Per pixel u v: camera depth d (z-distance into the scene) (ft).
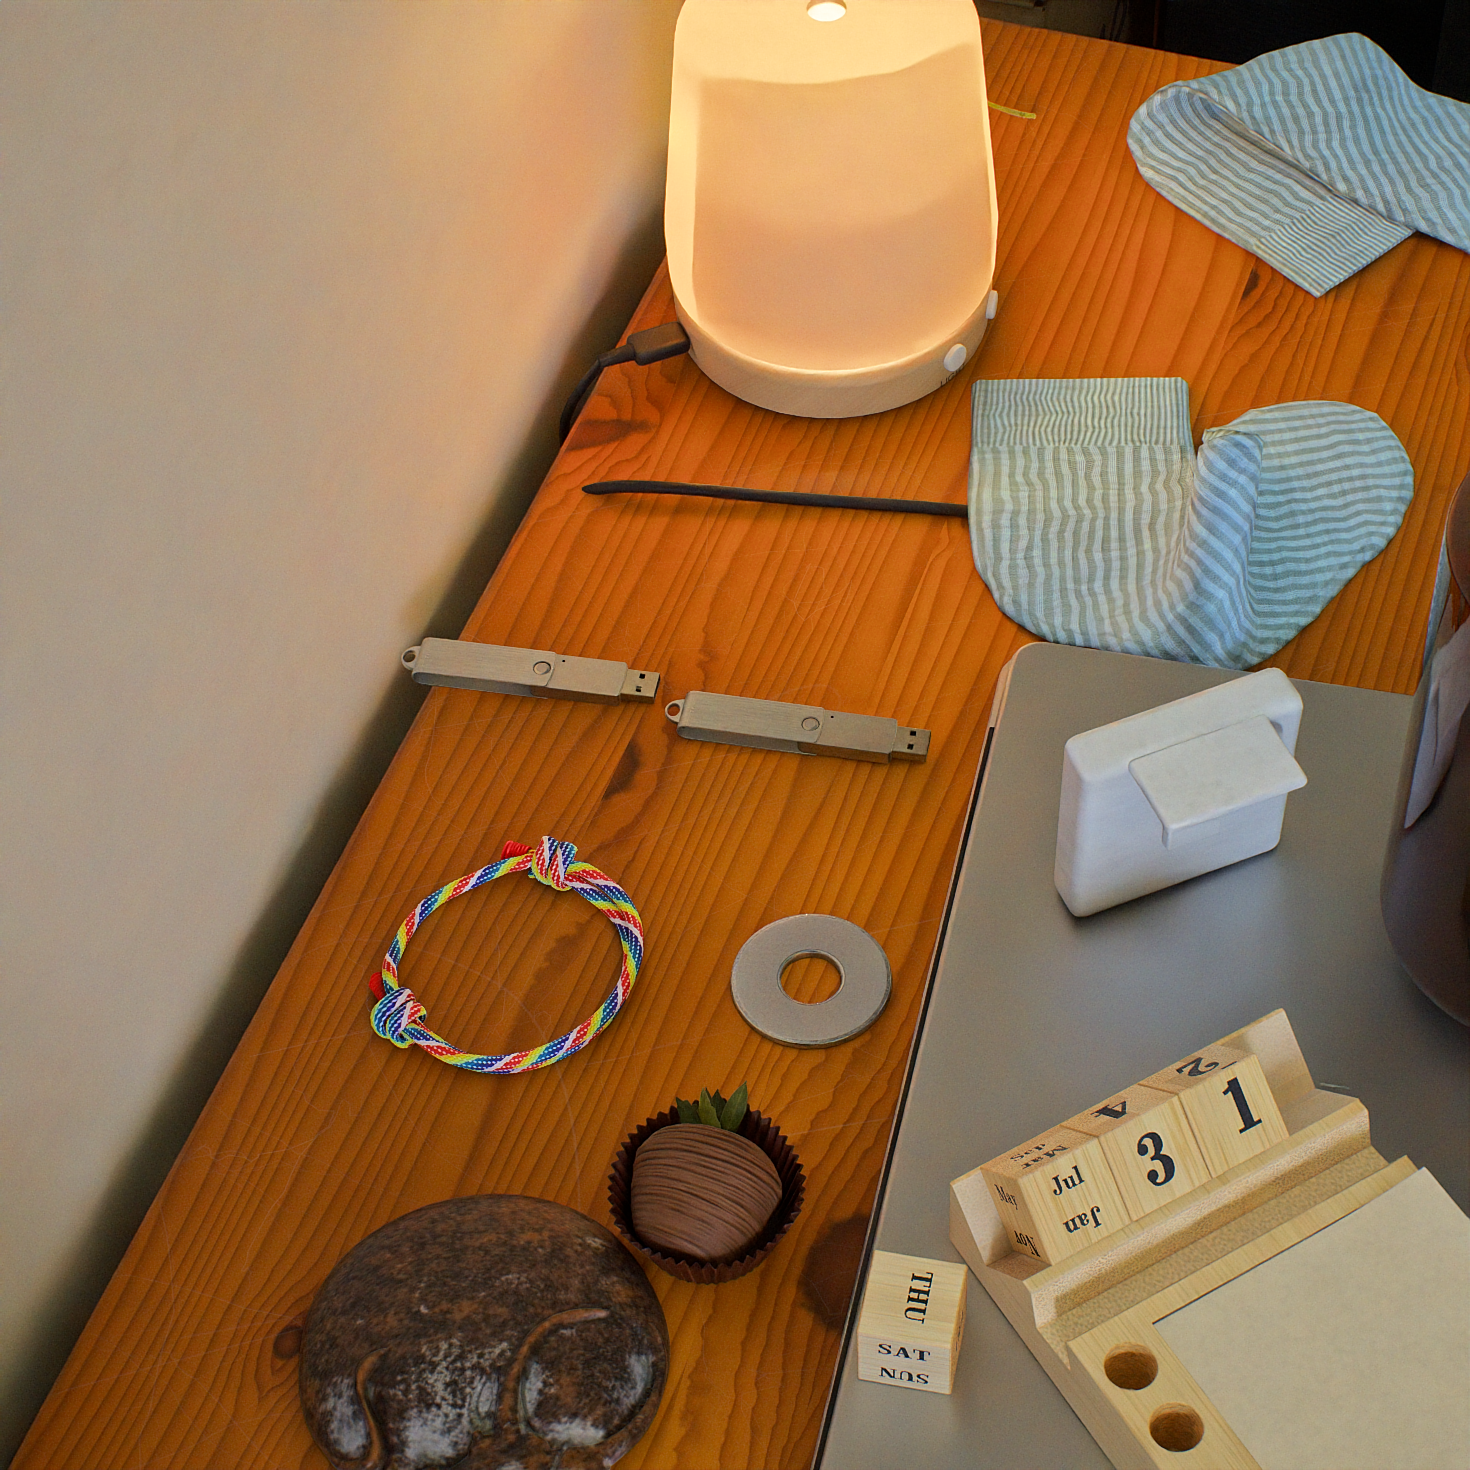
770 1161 2.727
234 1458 2.662
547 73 3.300
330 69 2.793
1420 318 3.461
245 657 2.918
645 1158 2.723
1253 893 2.909
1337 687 3.059
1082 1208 2.577
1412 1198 2.592
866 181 3.157
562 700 3.169
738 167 3.175
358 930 3.000
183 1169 2.843
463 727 3.152
